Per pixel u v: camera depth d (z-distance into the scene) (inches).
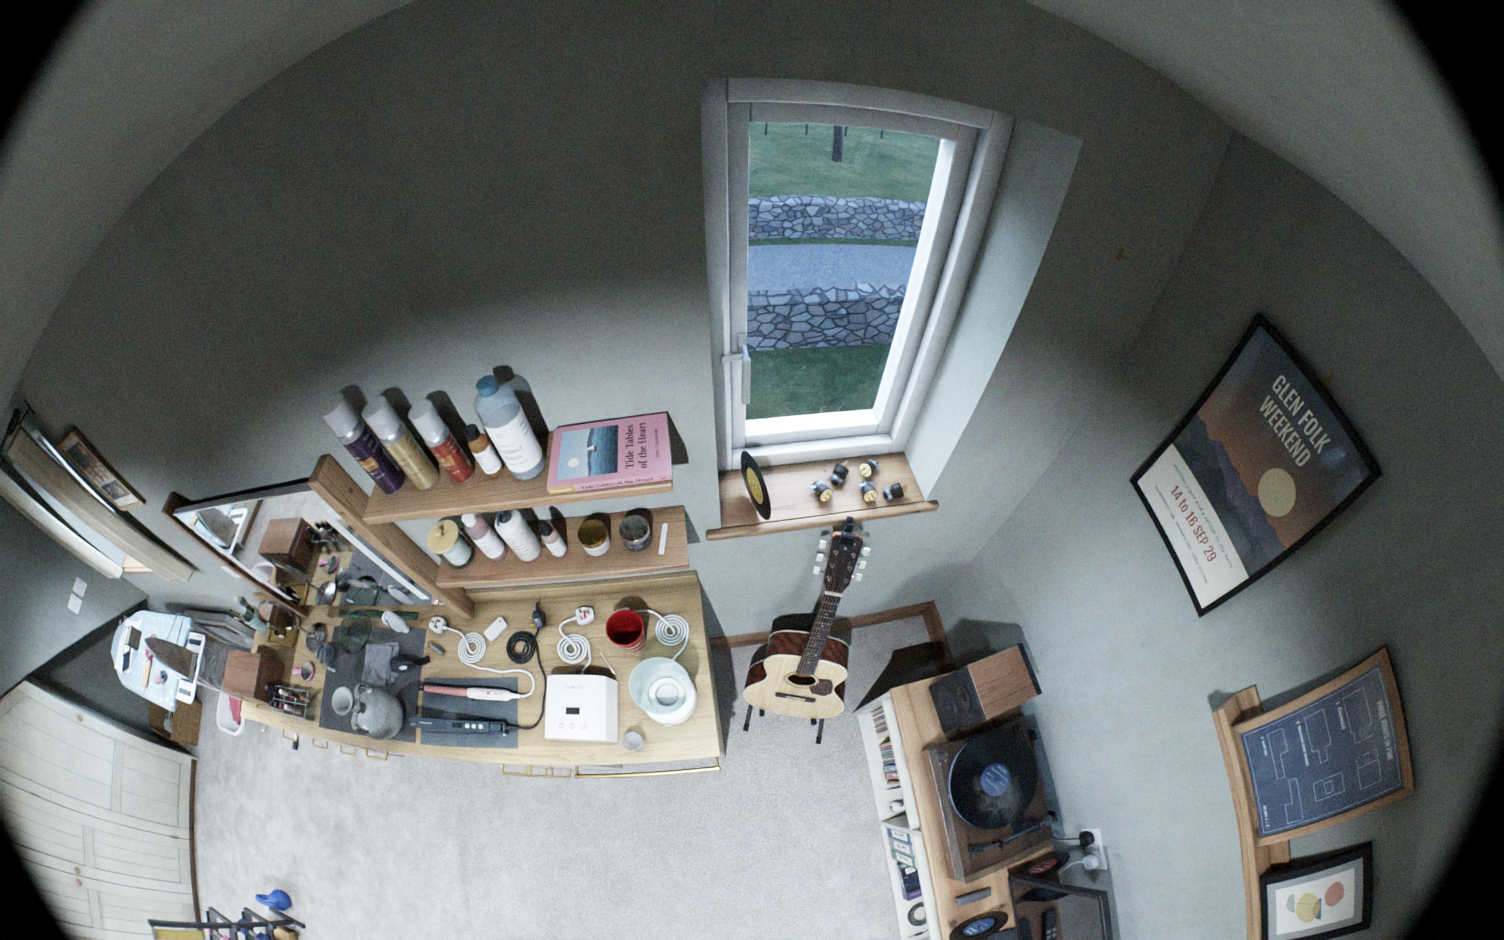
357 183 13.96
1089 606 38.18
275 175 11.45
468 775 59.75
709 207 25.58
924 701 48.71
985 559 59.03
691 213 19.80
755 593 58.74
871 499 45.00
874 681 72.31
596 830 56.61
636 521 36.32
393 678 42.61
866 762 63.85
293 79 8.32
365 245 16.63
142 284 10.23
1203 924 11.85
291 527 29.62
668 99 15.08
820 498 44.60
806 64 14.28
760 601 61.42
